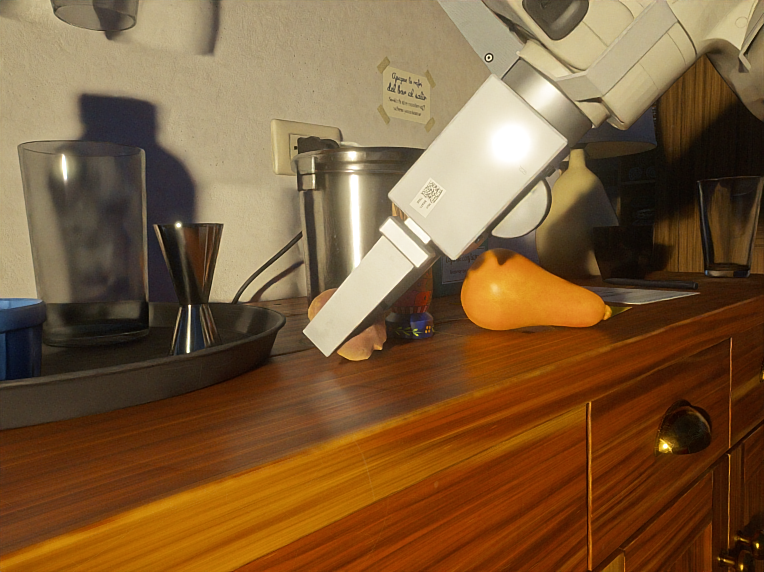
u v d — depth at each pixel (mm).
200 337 379
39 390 261
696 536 627
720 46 308
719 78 1783
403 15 932
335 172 517
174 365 299
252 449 230
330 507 236
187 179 691
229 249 733
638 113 318
